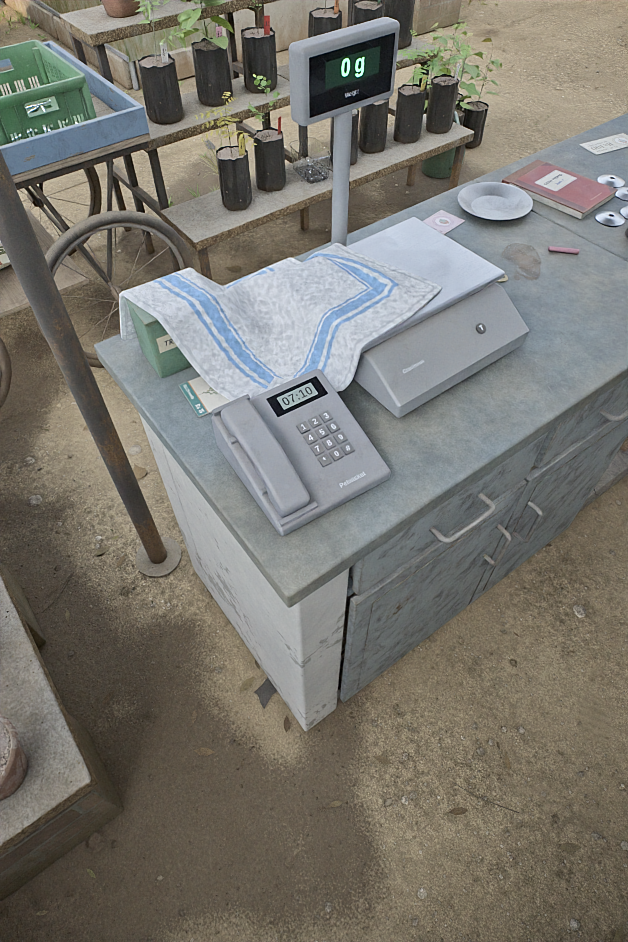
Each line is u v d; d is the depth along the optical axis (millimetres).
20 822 936
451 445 899
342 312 929
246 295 1016
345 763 1416
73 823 1214
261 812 1357
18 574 1750
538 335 1049
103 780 1318
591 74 3964
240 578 1150
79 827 1251
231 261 2720
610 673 1532
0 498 1924
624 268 1165
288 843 1317
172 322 920
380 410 947
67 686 1544
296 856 1302
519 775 1393
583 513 1834
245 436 800
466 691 1512
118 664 1576
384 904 1248
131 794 1388
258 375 993
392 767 1409
